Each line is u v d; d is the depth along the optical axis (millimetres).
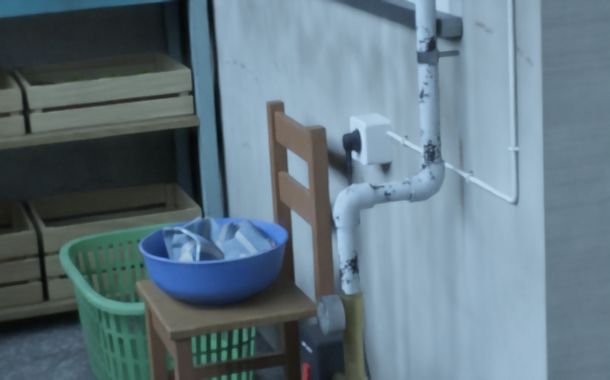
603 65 1740
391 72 2209
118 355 2781
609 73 1744
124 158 3613
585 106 1745
